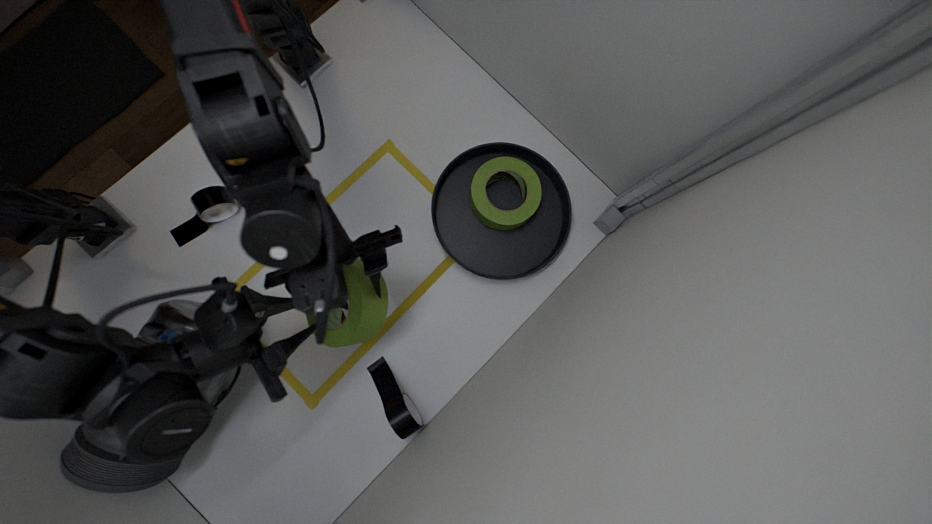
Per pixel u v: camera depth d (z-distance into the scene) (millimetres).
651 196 585
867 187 209
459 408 562
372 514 480
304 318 662
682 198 491
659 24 411
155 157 678
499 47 648
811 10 312
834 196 227
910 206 174
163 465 514
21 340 271
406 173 703
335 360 657
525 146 723
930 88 236
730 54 381
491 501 265
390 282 678
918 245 154
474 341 675
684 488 150
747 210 306
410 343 668
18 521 436
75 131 1423
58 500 485
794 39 334
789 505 117
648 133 543
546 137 728
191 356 368
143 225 663
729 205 344
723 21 364
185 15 279
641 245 472
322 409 647
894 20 270
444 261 688
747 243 264
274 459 633
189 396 321
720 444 153
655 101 491
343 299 354
